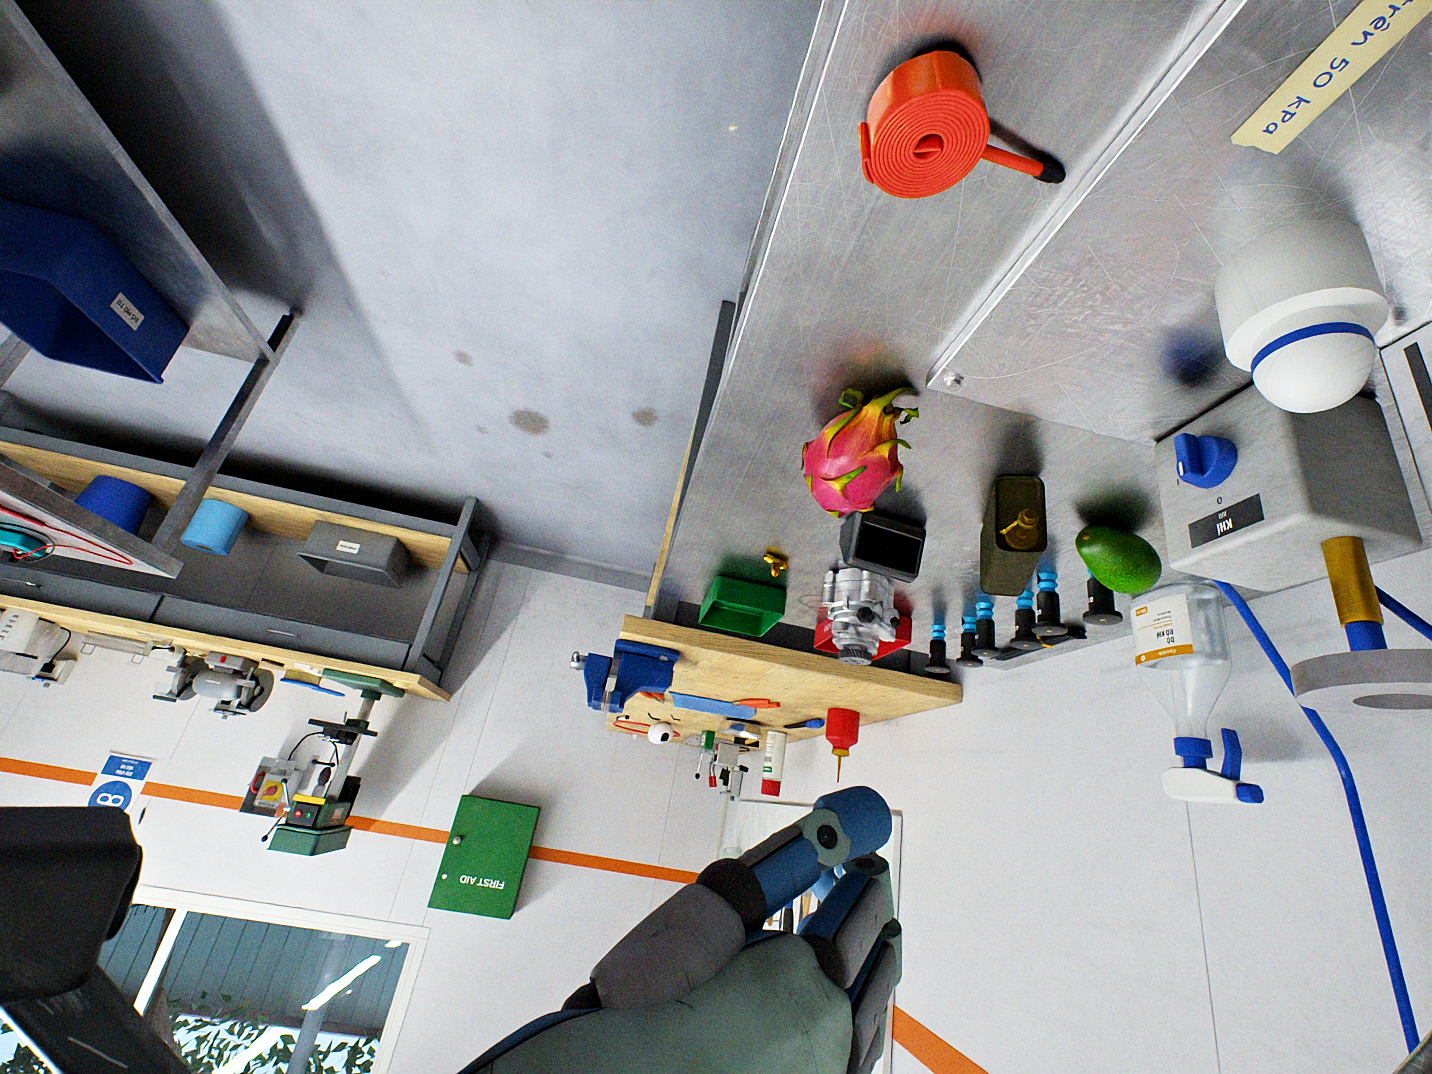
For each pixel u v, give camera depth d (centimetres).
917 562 67.5
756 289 41.5
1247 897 65.2
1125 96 27.8
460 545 294.6
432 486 300.4
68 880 7.5
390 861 289.7
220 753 292.7
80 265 141.1
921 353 44.4
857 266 38.5
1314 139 27.1
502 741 317.2
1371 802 56.6
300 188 149.7
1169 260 33.4
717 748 263.3
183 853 276.4
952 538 69.8
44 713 285.6
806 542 77.2
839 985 13.9
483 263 162.3
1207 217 30.9
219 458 172.6
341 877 284.0
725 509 72.4
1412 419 33.9
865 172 29.5
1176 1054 68.8
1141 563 58.7
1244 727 69.5
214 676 272.5
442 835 297.2
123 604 257.9
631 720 257.2
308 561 297.7
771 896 15.0
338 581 330.7
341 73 122.3
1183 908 71.7
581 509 296.5
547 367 198.7
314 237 163.6
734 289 156.5
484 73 117.9
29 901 7.3
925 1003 116.5
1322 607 64.4
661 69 112.1
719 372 151.6
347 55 119.0
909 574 67.1
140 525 296.5
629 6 104.0
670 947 13.1
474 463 270.2
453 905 275.5
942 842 123.0
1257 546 38.5
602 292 164.8
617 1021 11.9
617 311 170.4
